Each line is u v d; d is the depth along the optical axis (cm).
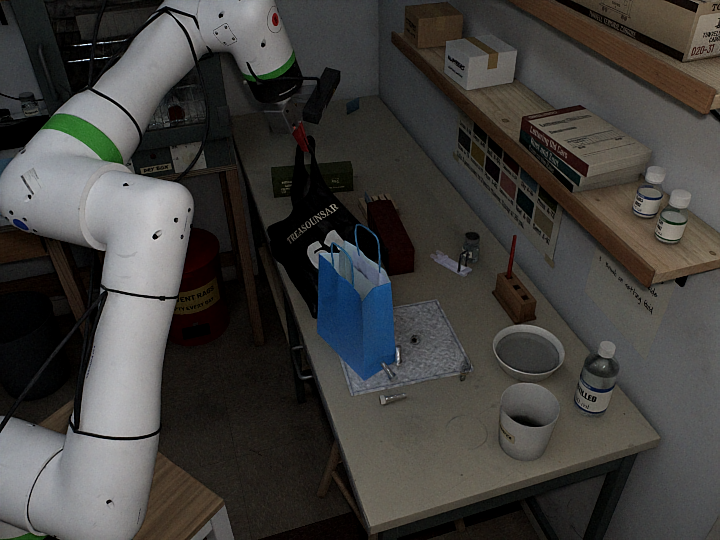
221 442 216.7
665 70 81.7
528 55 143.7
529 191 155.0
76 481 84.8
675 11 83.2
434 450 122.3
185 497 112.2
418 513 112.6
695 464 117.6
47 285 253.0
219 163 200.6
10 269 250.7
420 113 214.6
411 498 114.4
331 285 133.6
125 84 100.1
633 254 95.4
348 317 131.2
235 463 210.1
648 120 111.3
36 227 89.2
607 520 143.6
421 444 123.4
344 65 242.6
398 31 218.8
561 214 143.5
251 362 245.3
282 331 258.3
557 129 116.0
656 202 101.7
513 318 149.1
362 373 134.8
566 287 148.2
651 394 125.9
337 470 207.4
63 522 85.6
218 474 207.0
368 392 133.5
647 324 122.5
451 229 179.3
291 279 154.9
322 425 221.5
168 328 89.3
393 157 212.2
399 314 151.7
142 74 102.8
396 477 117.8
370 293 124.8
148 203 83.4
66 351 251.6
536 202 152.9
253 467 208.8
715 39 83.6
